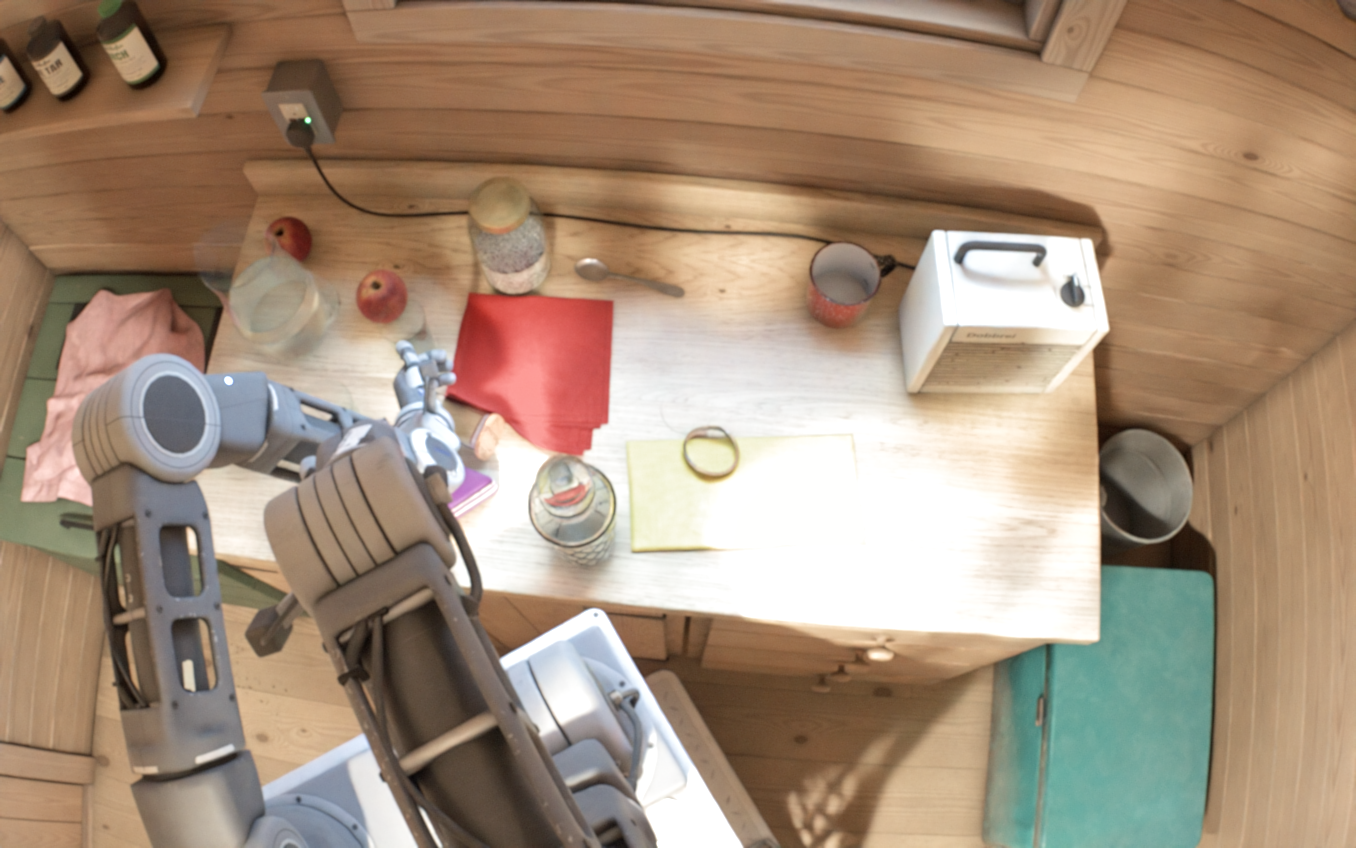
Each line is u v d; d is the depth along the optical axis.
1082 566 1.191
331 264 1.321
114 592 0.664
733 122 1.161
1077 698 1.614
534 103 1.157
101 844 1.853
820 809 1.912
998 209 1.266
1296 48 0.818
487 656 0.410
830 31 0.961
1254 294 1.350
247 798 0.646
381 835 0.804
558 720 0.638
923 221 1.286
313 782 0.817
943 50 0.962
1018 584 1.185
